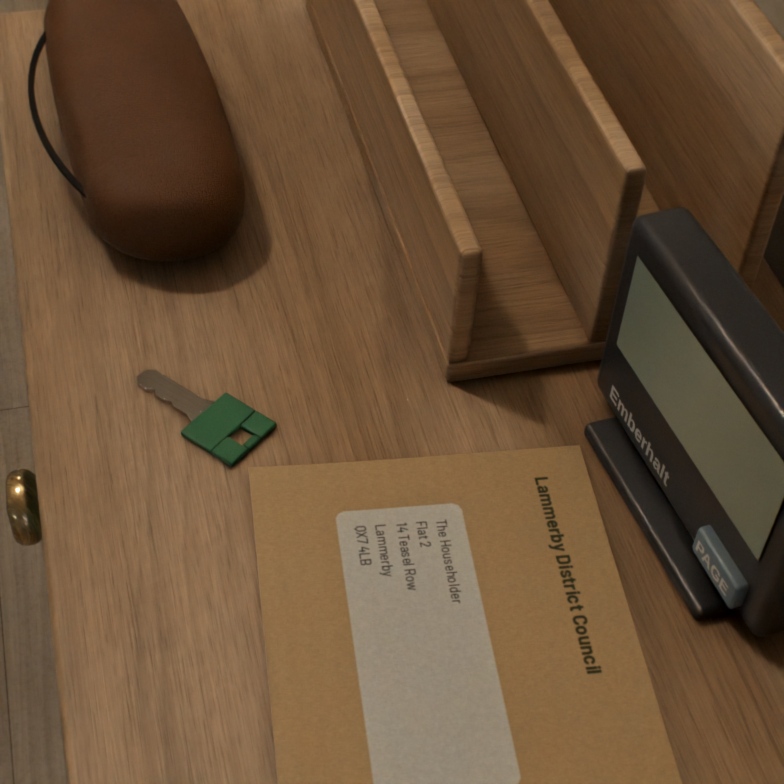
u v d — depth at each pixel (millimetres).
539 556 434
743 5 454
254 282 514
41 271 512
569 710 398
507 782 382
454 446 465
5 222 1735
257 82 599
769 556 390
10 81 590
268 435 464
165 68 537
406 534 437
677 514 443
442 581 426
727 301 399
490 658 408
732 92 465
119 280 511
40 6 2063
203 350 489
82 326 494
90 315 498
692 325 403
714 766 390
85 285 508
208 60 608
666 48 510
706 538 416
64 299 503
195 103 526
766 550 391
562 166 486
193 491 447
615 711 399
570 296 498
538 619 419
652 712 399
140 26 554
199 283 512
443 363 482
